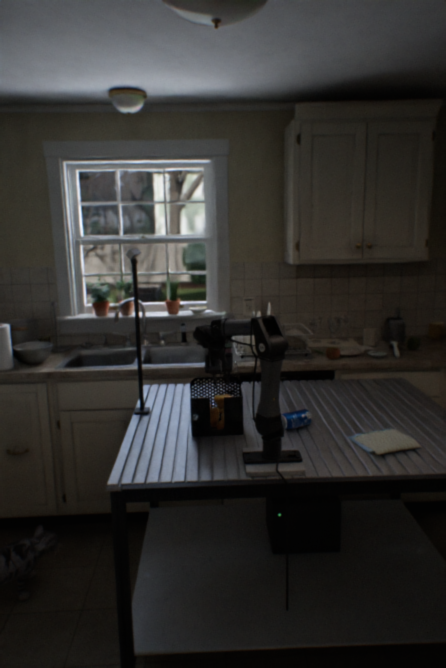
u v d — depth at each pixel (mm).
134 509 2944
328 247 2974
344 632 1885
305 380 2670
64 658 2101
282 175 3200
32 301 3283
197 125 3125
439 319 3408
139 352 2199
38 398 2775
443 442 1901
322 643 1838
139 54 2192
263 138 3153
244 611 1991
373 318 3389
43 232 3212
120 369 2749
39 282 3262
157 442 1941
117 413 2808
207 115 3116
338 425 2071
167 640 1863
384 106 2817
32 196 3168
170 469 1724
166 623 1941
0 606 2395
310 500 2311
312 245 2967
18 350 2827
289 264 3299
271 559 2291
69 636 2210
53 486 2876
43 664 2076
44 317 3306
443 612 1975
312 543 2323
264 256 3292
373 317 3387
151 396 2467
